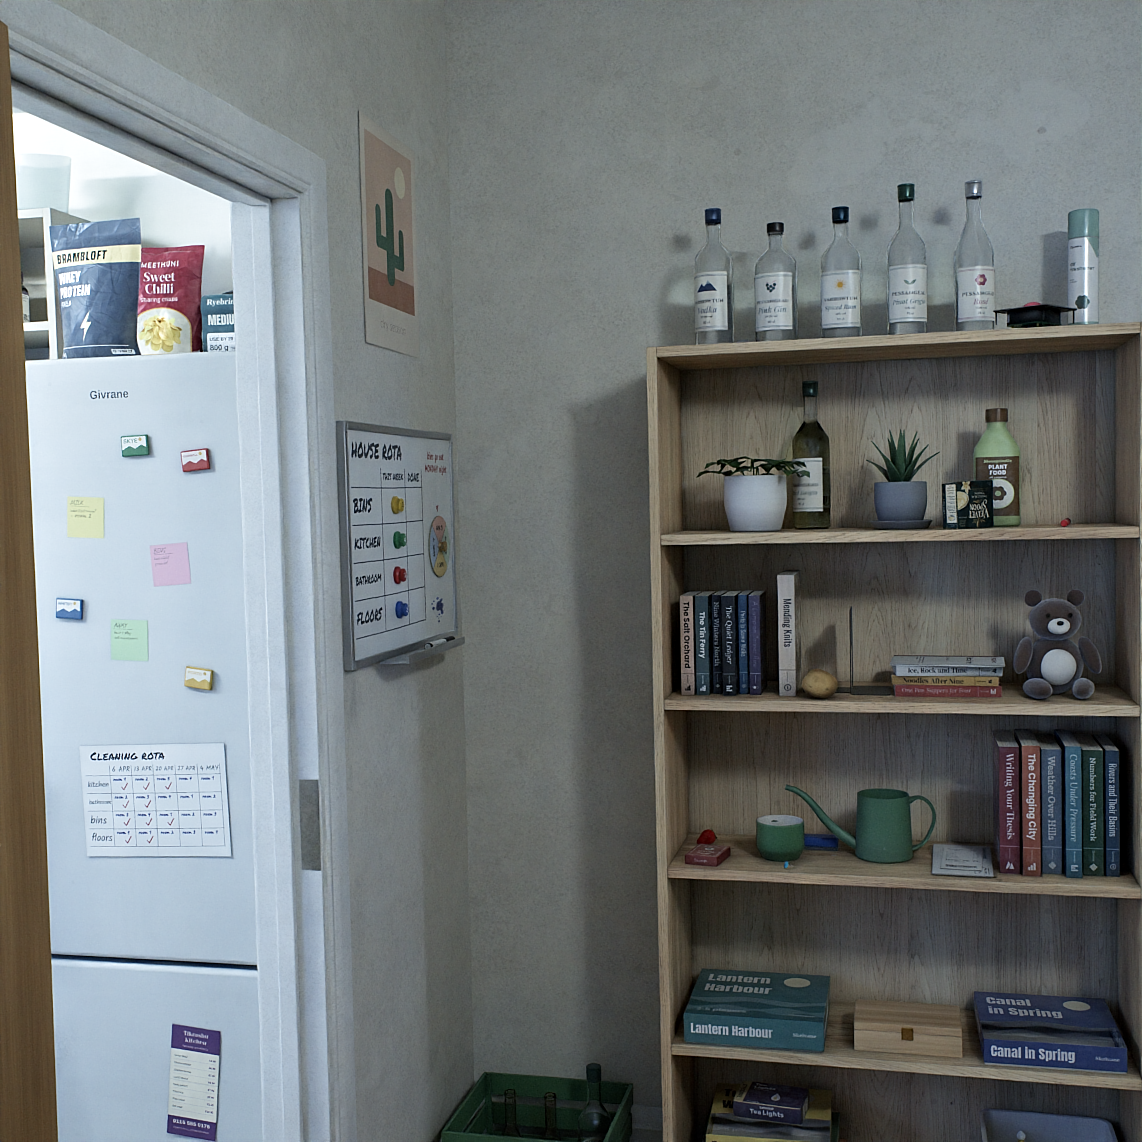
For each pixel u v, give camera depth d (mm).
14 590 1421
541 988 3102
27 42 1557
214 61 2003
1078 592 2608
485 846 3113
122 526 2563
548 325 3009
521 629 3064
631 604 3003
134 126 1838
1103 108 2725
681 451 2925
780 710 2623
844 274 2676
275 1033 2375
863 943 2901
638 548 2992
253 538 2331
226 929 2561
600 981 3069
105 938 2621
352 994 2417
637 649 3005
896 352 2661
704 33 2896
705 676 2716
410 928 2755
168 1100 2608
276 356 2297
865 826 2708
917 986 2880
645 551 2989
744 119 2887
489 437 3055
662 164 2932
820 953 2923
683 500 2935
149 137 1894
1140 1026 2526
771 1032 2669
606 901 3055
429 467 2856
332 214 2412
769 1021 2669
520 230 3012
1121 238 2731
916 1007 2731
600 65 2950
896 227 2828
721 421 2906
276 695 2325
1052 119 2748
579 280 2988
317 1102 2364
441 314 2981
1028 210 2768
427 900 2854
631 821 3031
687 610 2717
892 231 2831
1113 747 2583
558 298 3001
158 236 3212
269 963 2370
